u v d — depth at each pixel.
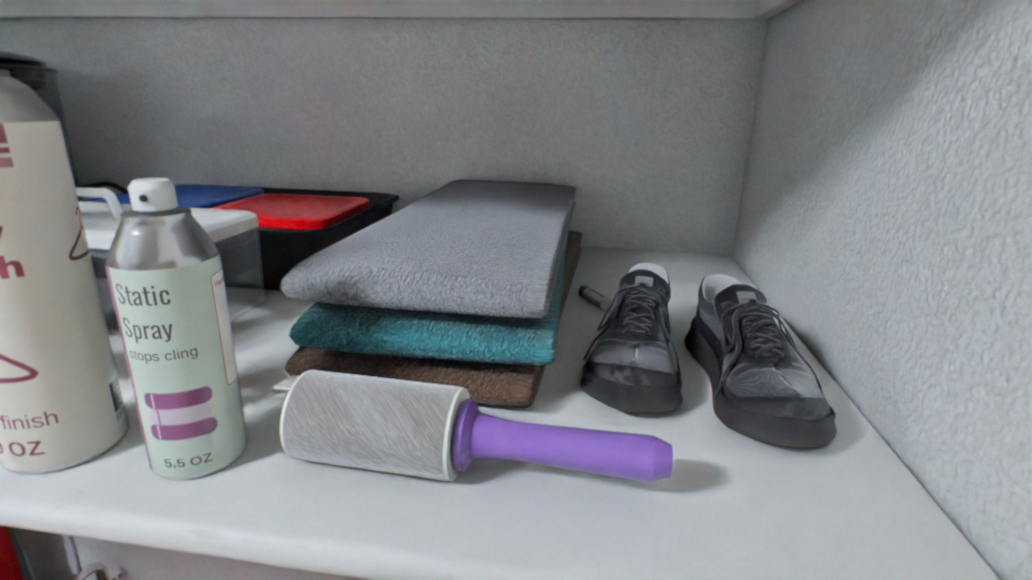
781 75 0.677
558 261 0.522
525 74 0.820
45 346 0.312
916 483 0.341
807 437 0.350
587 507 0.314
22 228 0.293
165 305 0.293
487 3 0.781
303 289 0.393
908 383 0.367
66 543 1.296
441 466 0.310
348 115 0.880
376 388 0.328
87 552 1.295
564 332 0.552
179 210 0.305
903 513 0.315
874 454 0.369
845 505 0.320
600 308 0.619
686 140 0.814
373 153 0.893
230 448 0.338
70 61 0.923
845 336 0.461
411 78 0.847
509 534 0.293
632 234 0.869
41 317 0.307
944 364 0.332
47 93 0.788
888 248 0.404
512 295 0.378
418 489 0.325
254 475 0.334
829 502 0.323
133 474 0.333
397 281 0.390
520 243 0.482
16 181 0.287
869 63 0.453
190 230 0.301
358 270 0.402
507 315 0.380
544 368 0.464
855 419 0.410
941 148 0.350
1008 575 0.272
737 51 0.768
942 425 0.330
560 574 0.270
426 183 0.895
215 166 0.942
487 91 0.836
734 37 0.764
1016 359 0.277
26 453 0.323
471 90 0.839
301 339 0.397
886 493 0.331
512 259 0.436
